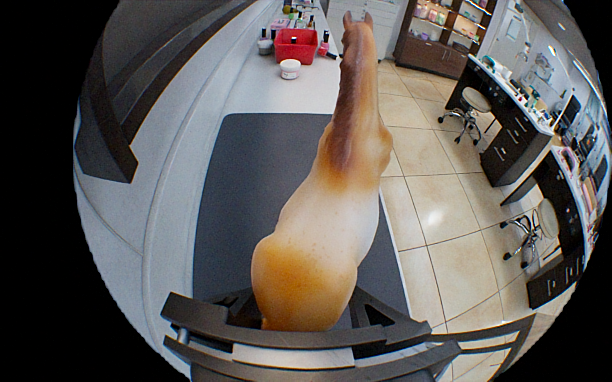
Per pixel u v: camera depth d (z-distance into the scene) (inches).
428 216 52.82
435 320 33.89
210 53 14.24
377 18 88.57
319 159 4.15
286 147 16.22
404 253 45.09
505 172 56.56
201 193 12.32
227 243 10.56
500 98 57.78
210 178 13.06
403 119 79.16
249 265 10.07
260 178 13.99
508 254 44.28
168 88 8.74
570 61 107.38
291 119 18.39
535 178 49.36
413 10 88.03
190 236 10.20
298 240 3.33
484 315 33.54
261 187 13.56
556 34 74.31
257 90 20.79
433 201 56.36
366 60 3.85
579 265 15.16
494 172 61.73
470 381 16.96
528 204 62.15
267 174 14.31
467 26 101.23
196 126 12.29
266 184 13.79
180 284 7.53
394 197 55.23
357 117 3.82
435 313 35.15
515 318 30.39
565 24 36.49
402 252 45.21
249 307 3.10
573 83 119.86
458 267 43.51
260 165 14.68
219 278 9.04
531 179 48.55
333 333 2.08
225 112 17.85
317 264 3.10
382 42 98.95
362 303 3.63
